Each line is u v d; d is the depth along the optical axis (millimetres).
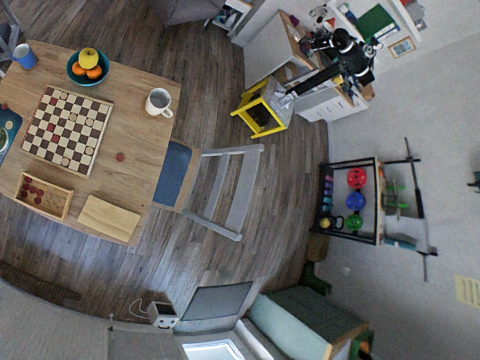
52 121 634
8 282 842
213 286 920
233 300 823
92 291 911
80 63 620
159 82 727
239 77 1656
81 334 521
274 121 1507
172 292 920
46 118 636
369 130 792
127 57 1635
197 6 1348
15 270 872
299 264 879
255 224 1135
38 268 950
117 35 1723
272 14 1237
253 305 753
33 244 1028
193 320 767
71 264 997
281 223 1114
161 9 1350
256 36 1537
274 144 1416
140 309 849
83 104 664
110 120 660
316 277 660
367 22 486
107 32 1731
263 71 1337
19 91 678
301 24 1106
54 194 548
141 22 1810
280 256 967
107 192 571
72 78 672
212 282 940
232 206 527
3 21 1760
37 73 711
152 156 623
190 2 1330
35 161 589
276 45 1174
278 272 889
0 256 938
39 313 599
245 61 1710
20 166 578
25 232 1057
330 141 1420
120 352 455
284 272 875
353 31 592
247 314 719
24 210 1123
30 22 1753
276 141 1429
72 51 757
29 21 1758
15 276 835
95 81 696
